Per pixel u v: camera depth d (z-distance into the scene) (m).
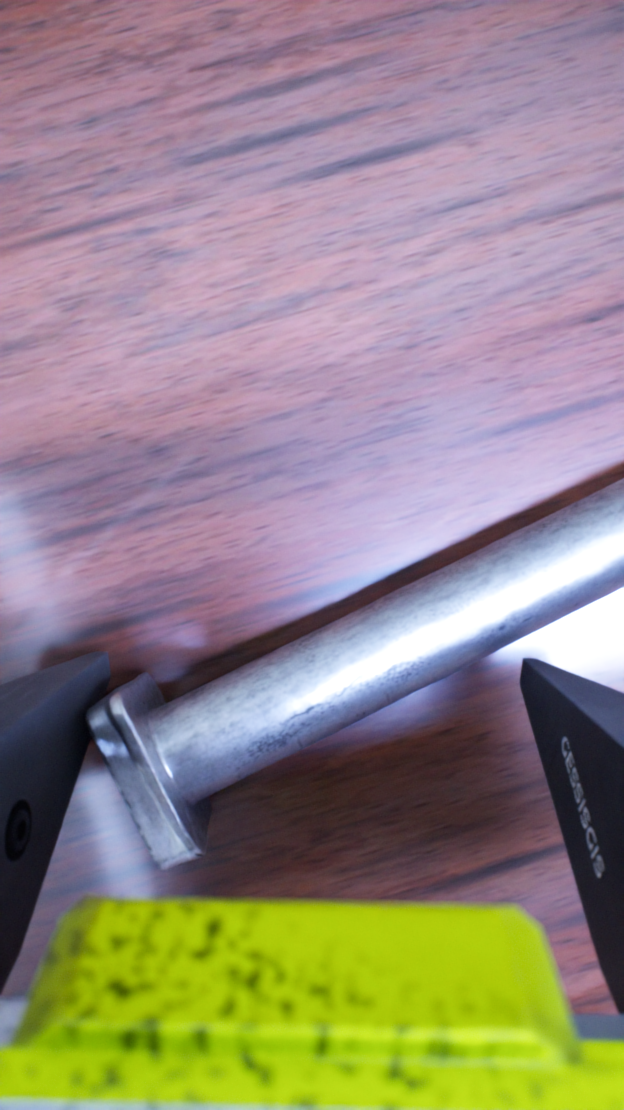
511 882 0.154
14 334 0.152
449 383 0.154
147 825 0.121
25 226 0.152
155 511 0.152
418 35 0.153
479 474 0.154
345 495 0.153
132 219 0.152
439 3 0.153
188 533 0.152
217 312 0.153
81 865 0.152
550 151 0.154
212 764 0.128
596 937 0.100
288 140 0.153
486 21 0.154
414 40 0.153
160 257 0.152
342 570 0.153
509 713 0.154
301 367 0.153
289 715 0.128
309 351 0.153
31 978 0.152
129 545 0.152
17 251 0.152
